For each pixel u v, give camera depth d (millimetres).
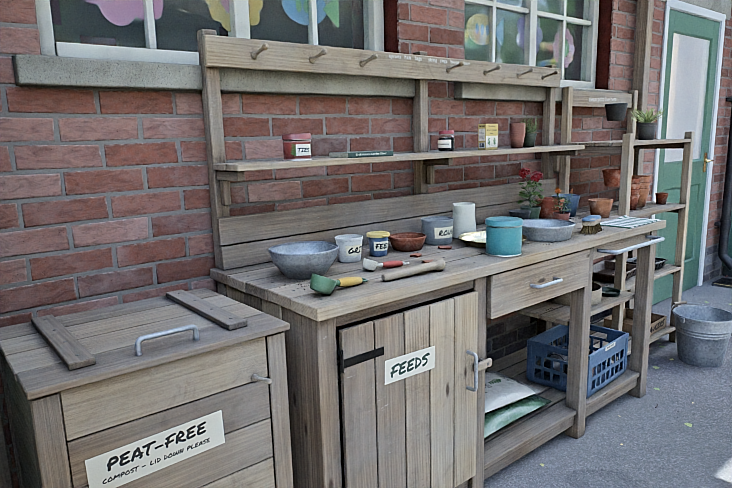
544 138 2922
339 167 2172
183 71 1700
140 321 1449
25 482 1411
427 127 2337
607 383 2578
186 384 1268
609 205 2659
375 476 1600
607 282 3027
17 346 1292
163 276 1790
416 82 2295
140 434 1215
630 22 3410
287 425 1453
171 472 1272
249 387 1373
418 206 2335
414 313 1615
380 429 1588
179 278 1824
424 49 2375
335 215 2070
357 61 2041
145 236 1739
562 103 2978
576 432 2364
